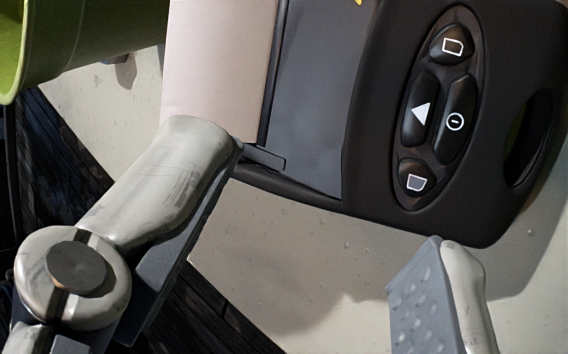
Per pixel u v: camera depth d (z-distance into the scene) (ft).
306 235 0.697
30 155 11.292
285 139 0.500
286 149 0.501
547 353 0.407
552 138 0.374
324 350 0.694
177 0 0.468
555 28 0.338
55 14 0.524
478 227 0.407
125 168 1.106
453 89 0.392
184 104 0.502
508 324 0.454
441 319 0.185
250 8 0.471
